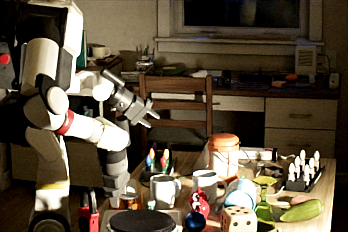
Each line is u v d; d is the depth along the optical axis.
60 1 2.435
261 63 4.655
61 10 2.218
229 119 4.762
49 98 2.037
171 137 4.217
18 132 2.447
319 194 2.469
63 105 2.065
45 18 2.196
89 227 1.997
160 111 4.892
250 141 4.739
